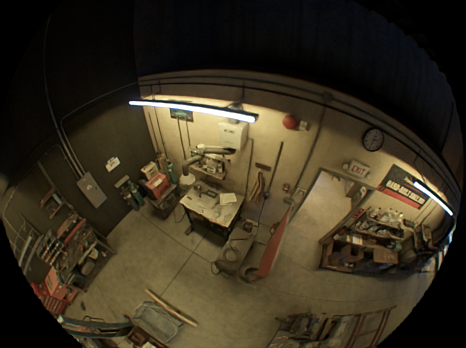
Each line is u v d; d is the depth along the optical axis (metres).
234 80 1.713
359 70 2.618
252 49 3.979
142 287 1.926
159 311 1.443
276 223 3.069
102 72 1.652
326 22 2.216
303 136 1.720
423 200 0.782
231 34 3.872
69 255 1.249
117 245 2.556
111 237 2.676
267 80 1.527
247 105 1.851
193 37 3.219
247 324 1.527
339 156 1.587
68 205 1.596
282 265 2.512
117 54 1.730
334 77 3.267
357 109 1.139
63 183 1.485
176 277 2.269
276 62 3.932
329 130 1.491
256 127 1.985
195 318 1.599
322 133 1.561
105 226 2.609
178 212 3.550
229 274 2.210
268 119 1.830
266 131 1.947
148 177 3.389
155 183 2.983
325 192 4.054
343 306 1.350
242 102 1.857
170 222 3.302
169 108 2.555
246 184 2.769
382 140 1.101
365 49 2.038
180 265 2.494
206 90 1.986
